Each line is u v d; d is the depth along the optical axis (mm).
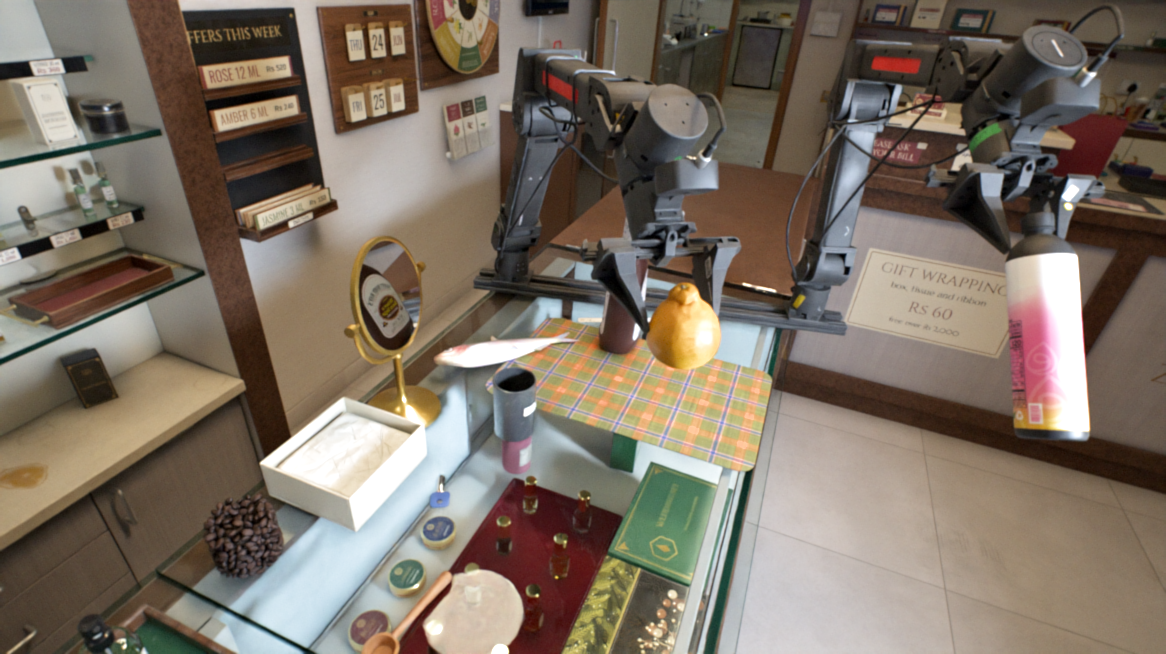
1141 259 1702
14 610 1113
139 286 1170
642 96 617
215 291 1312
